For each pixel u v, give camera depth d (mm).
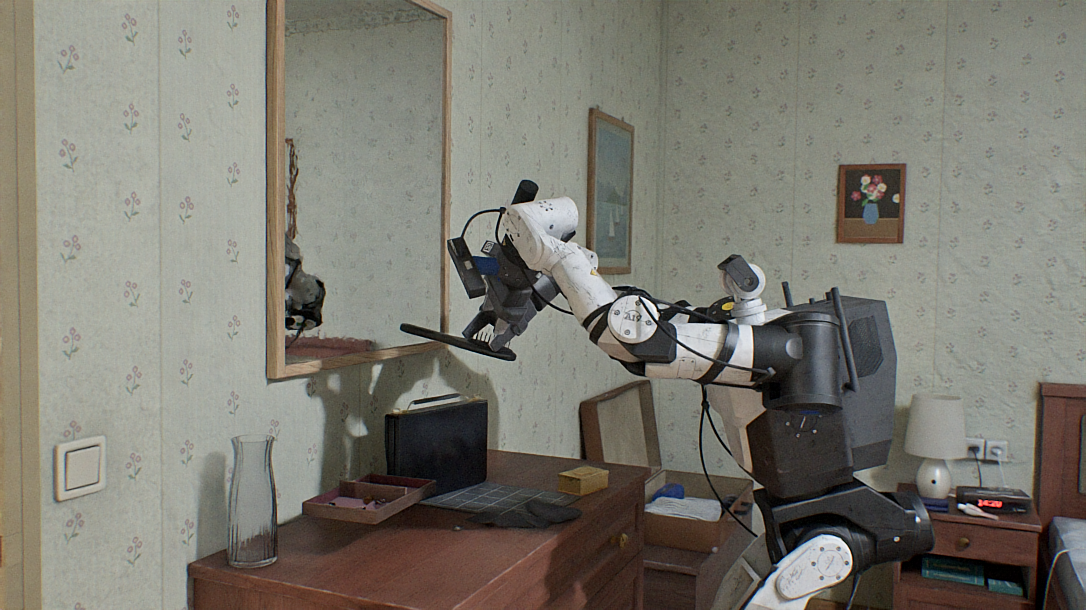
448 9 2191
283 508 1701
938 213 3388
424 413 1859
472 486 1985
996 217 3311
